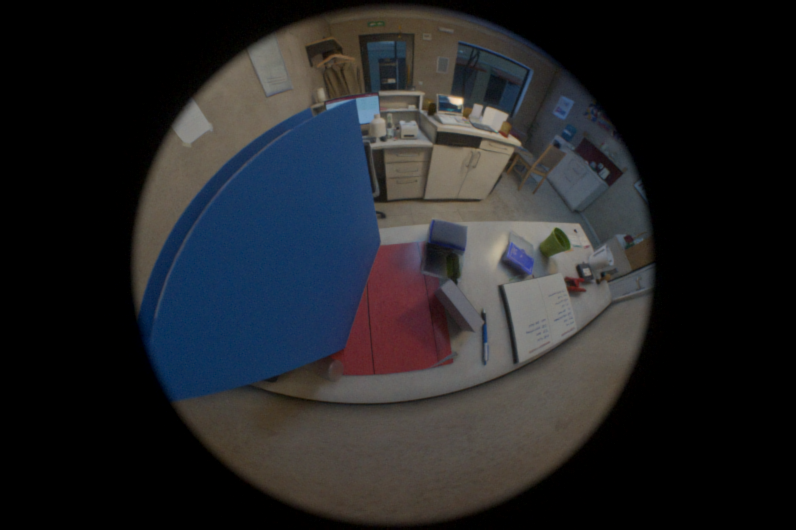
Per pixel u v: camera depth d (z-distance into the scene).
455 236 0.314
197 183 0.205
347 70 0.908
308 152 0.085
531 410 0.114
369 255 0.317
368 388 0.256
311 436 0.131
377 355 0.283
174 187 0.131
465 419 0.157
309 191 0.103
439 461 0.086
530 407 0.121
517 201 1.714
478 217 1.564
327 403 0.249
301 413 0.191
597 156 0.896
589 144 0.943
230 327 0.055
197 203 0.051
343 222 0.173
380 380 0.263
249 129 0.354
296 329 0.123
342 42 0.826
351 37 0.769
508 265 0.360
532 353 0.247
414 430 0.157
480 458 0.074
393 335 0.300
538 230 0.412
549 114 1.433
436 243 0.329
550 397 0.116
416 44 0.958
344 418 0.196
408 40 0.907
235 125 0.275
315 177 0.103
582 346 0.186
